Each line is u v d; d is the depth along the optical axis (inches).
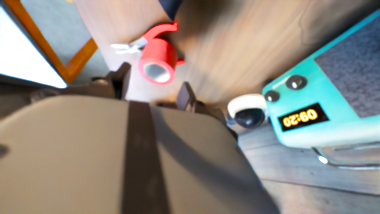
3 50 12.55
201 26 6.49
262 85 11.17
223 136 2.59
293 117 7.49
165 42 6.81
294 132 7.30
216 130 2.67
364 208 9.89
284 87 8.47
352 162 5.83
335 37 6.96
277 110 8.65
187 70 9.51
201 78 10.36
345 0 5.41
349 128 5.30
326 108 6.09
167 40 7.24
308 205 13.62
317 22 6.25
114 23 6.40
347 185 10.97
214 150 2.02
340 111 5.60
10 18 9.81
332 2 5.48
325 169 12.61
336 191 11.60
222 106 15.21
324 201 12.34
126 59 8.58
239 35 6.91
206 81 10.73
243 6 5.66
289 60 8.50
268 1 5.47
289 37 6.99
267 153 20.13
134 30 6.72
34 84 65.20
